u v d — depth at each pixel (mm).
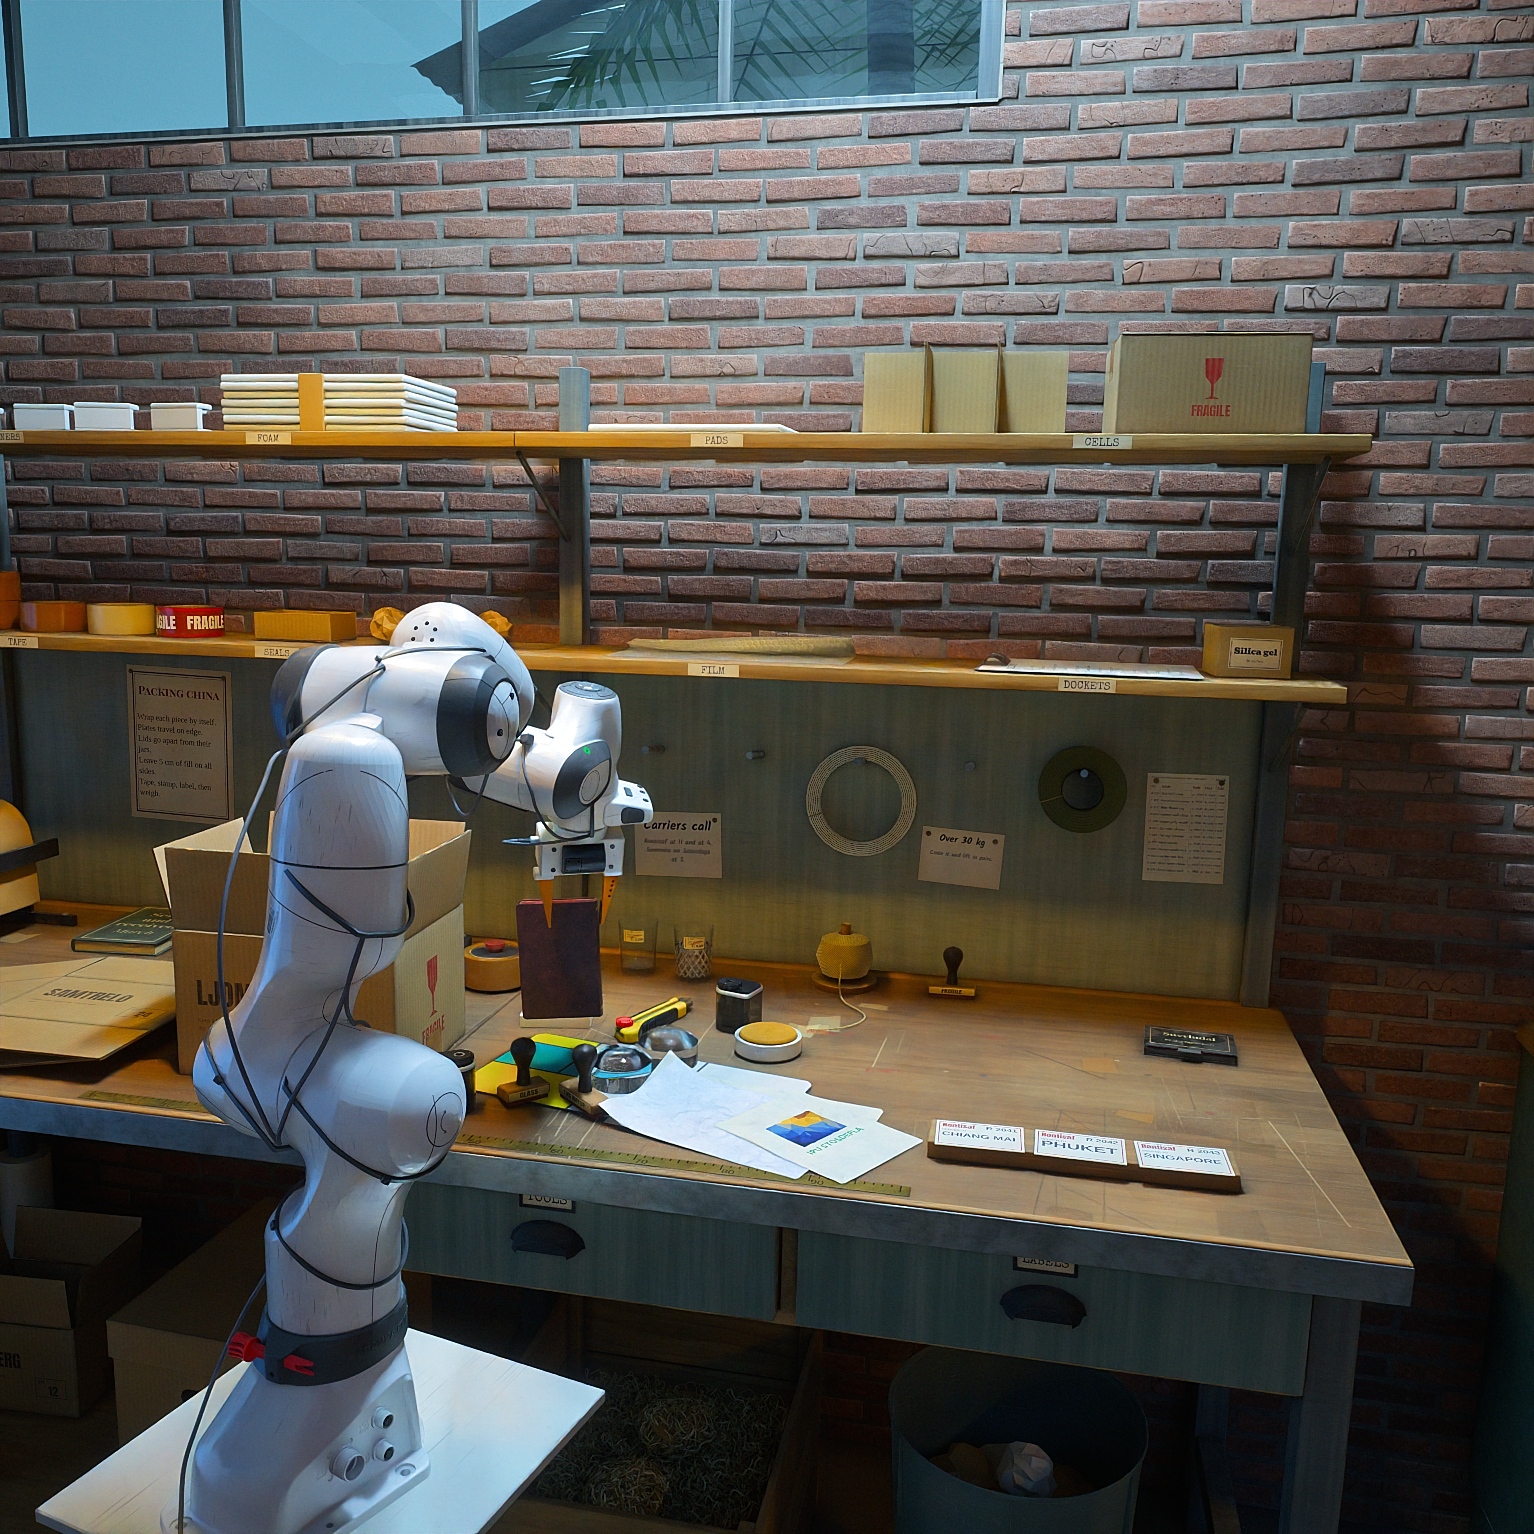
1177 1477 2264
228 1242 2140
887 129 2013
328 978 1063
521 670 1308
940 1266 1444
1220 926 2058
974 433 1770
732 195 2077
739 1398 2158
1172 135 1933
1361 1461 2192
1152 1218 1386
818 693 2131
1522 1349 1958
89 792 2446
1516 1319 1988
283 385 1977
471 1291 2498
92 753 2431
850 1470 2311
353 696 1119
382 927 1072
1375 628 1982
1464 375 1906
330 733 1065
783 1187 1439
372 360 2243
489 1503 1100
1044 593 2077
